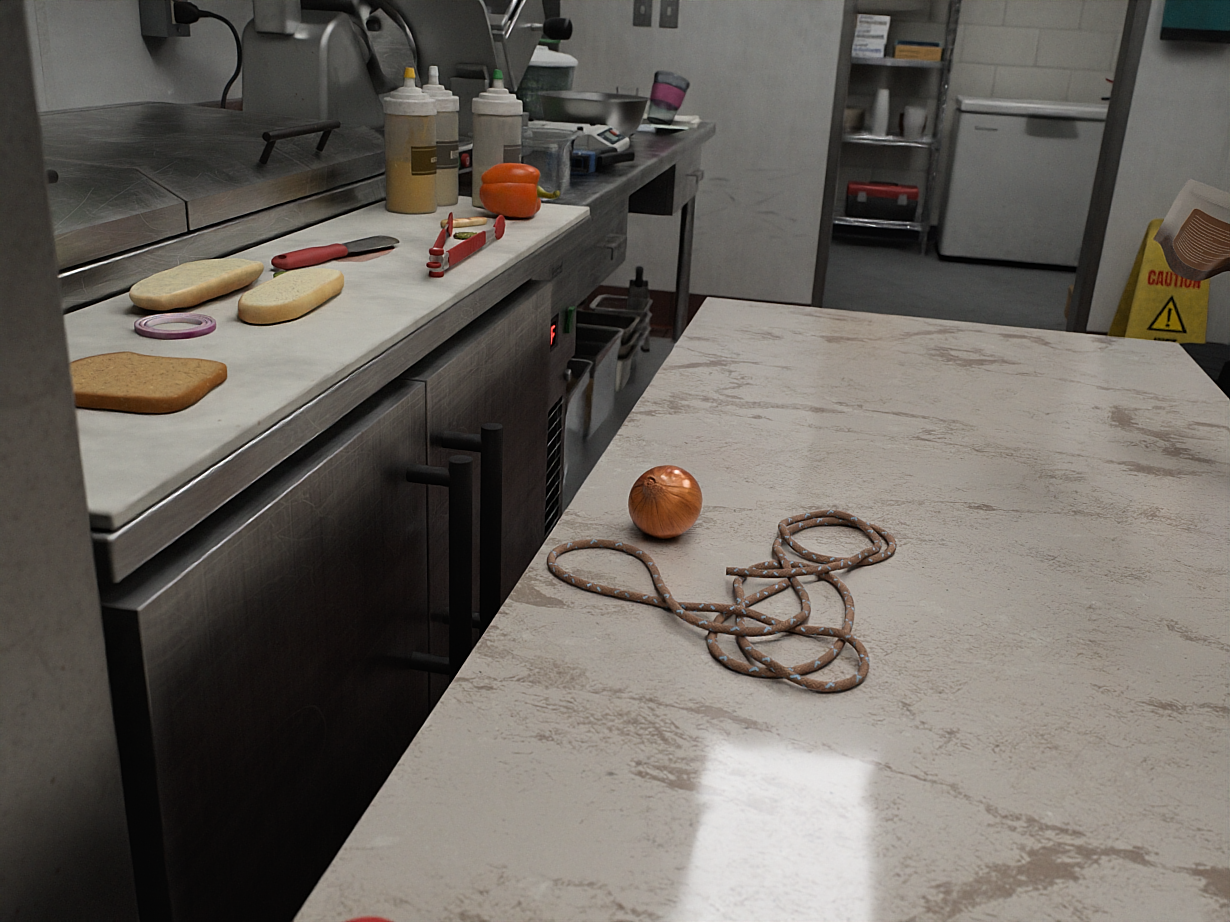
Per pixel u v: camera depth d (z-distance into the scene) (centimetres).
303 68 193.7
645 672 89.0
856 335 188.9
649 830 71.8
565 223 162.6
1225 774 80.5
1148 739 84.0
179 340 98.4
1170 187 422.2
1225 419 156.8
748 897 66.8
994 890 68.4
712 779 77.0
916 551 112.2
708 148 449.1
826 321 196.7
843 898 67.1
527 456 151.9
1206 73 407.4
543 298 150.4
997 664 92.9
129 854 64.4
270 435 82.9
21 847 55.0
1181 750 82.9
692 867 68.9
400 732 115.1
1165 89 411.6
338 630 96.6
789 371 167.5
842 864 69.8
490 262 134.7
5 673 52.4
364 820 71.4
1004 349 185.4
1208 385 172.0
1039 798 76.9
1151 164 420.8
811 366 170.6
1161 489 131.0
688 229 351.1
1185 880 70.1
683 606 97.8
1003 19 652.2
